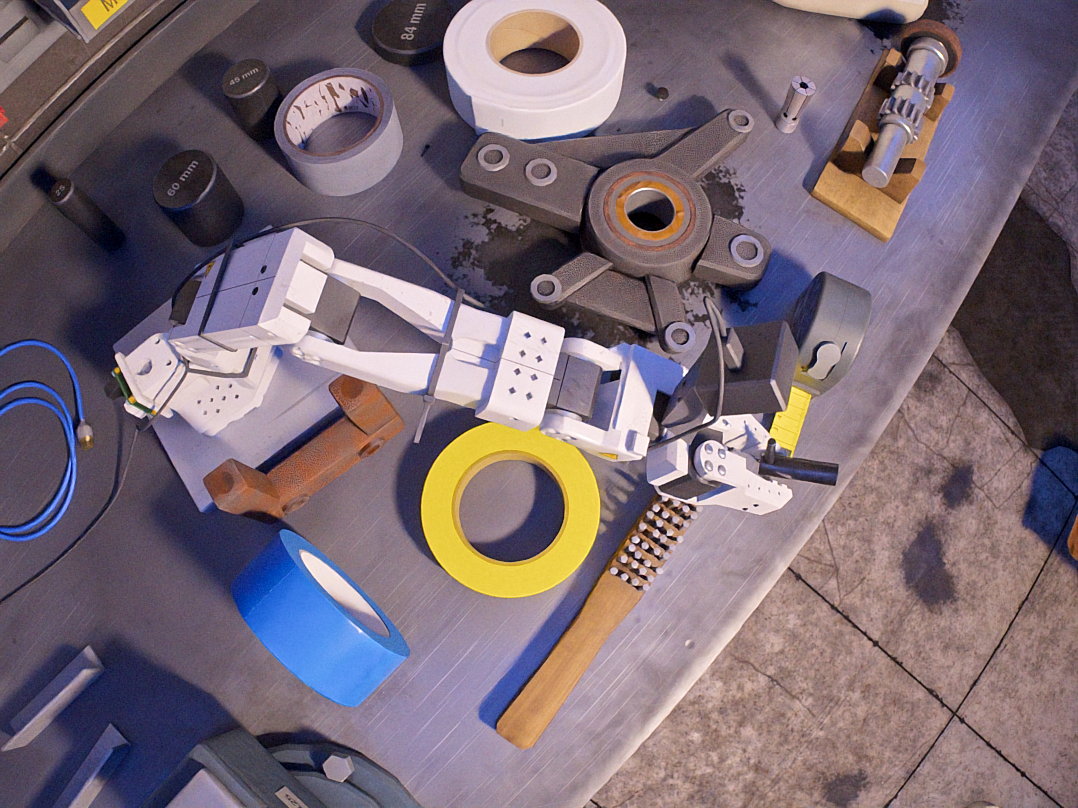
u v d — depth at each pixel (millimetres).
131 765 488
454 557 501
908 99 540
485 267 580
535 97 558
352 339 569
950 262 572
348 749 492
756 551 519
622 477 536
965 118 612
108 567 529
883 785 1257
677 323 526
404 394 557
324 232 594
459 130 615
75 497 544
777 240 580
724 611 509
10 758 487
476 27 580
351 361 358
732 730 1308
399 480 541
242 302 350
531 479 538
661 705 494
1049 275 1528
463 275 579
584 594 516
